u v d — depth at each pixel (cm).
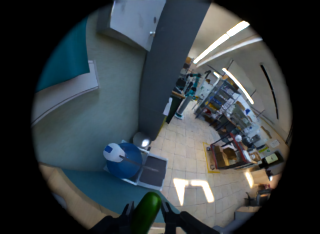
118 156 18.6
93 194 7.5
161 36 20.4
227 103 174.9
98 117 22.7
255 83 82.5
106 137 32.5
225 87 143.7
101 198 8.2
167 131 147.8
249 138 247.1
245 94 206.3
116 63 18.5
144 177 39.9
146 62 34.3
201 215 34.8
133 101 51.8
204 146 150.3
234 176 94.2
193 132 178.0
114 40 10.3
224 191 64.6
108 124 31.5
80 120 13.9
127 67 25.8
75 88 7.7
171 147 120.3
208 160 120.0
